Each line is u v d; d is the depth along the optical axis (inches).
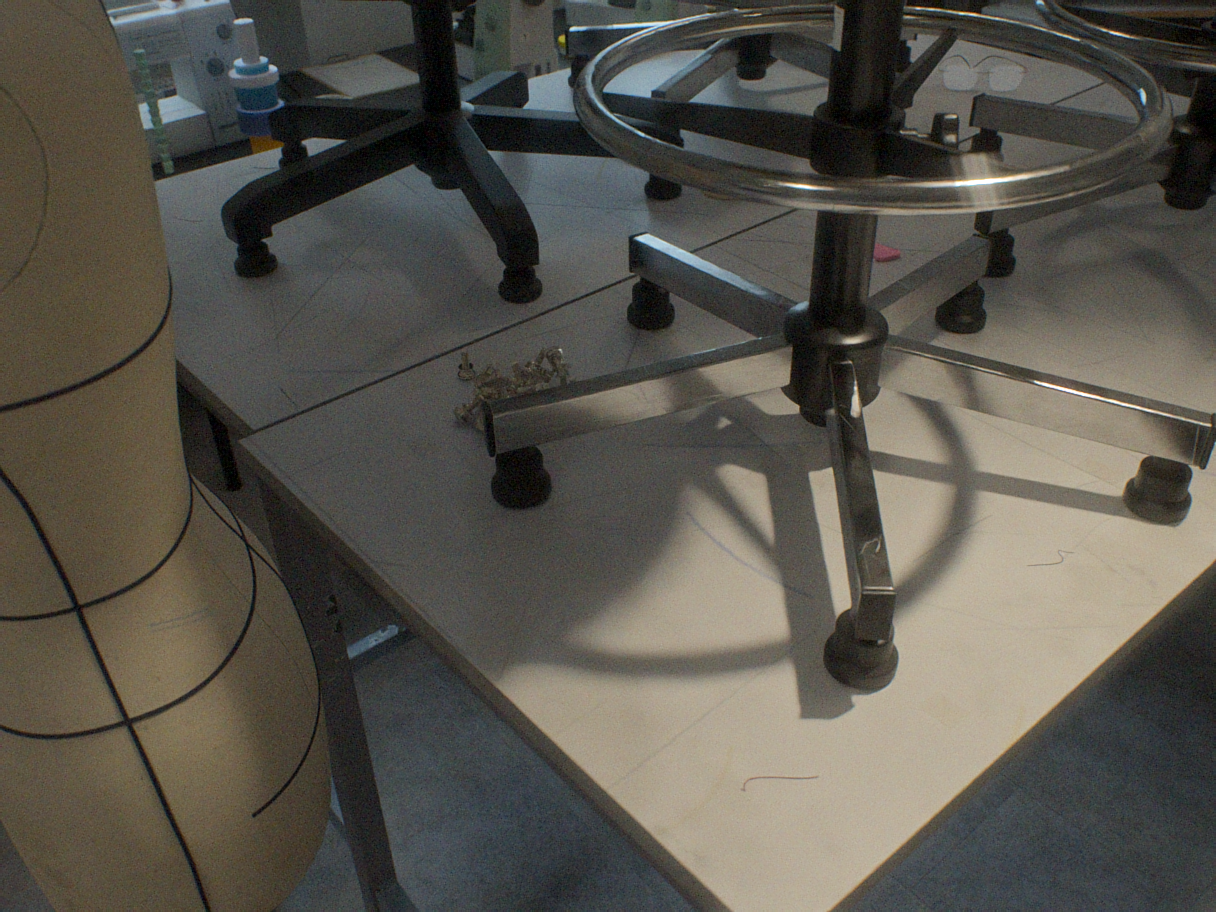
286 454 42.16
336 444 42.63
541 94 75.85
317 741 35.57
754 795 29.18
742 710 31.52
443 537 37.99
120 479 26.71
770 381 39.36
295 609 37.34
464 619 34.74
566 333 49.18
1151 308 49.85
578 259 55.14
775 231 57.27
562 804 76.50
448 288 52.92
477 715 83.14
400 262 55.30
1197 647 87.06
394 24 122.71
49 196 21.27
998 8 135.52
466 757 79.94
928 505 38.82
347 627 90.92
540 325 49.81
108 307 23.57
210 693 30.83
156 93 110.36
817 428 42.79
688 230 57.60
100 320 23.53
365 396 45.35
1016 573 35.90
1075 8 52.80
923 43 83.54
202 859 32.28
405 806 76.65
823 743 30.51
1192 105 53.18
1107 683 84.27
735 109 35.01
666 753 30.35
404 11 122.82
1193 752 78.89
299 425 43.74
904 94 37.49
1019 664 32.70
